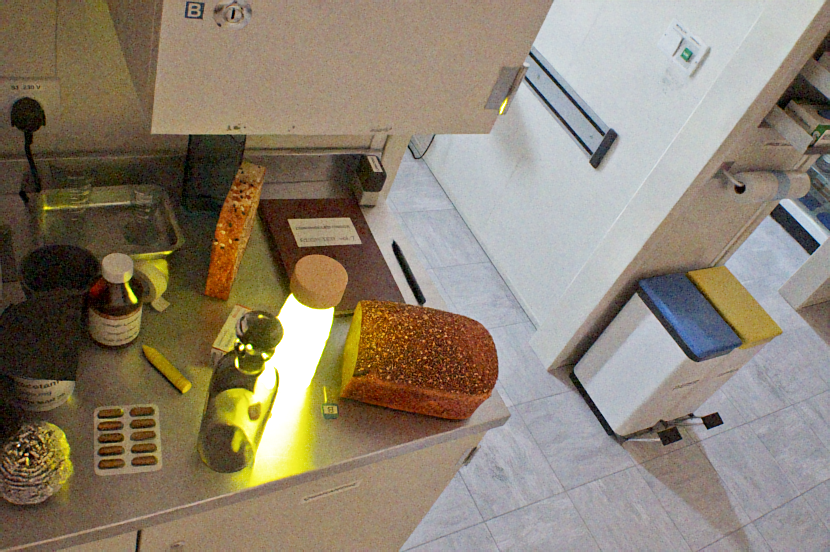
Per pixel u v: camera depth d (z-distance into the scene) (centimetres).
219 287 92.3
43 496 67.6
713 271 222.3
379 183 115.4
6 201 93.8
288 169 114.1
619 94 208.3
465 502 192.0
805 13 150.7
